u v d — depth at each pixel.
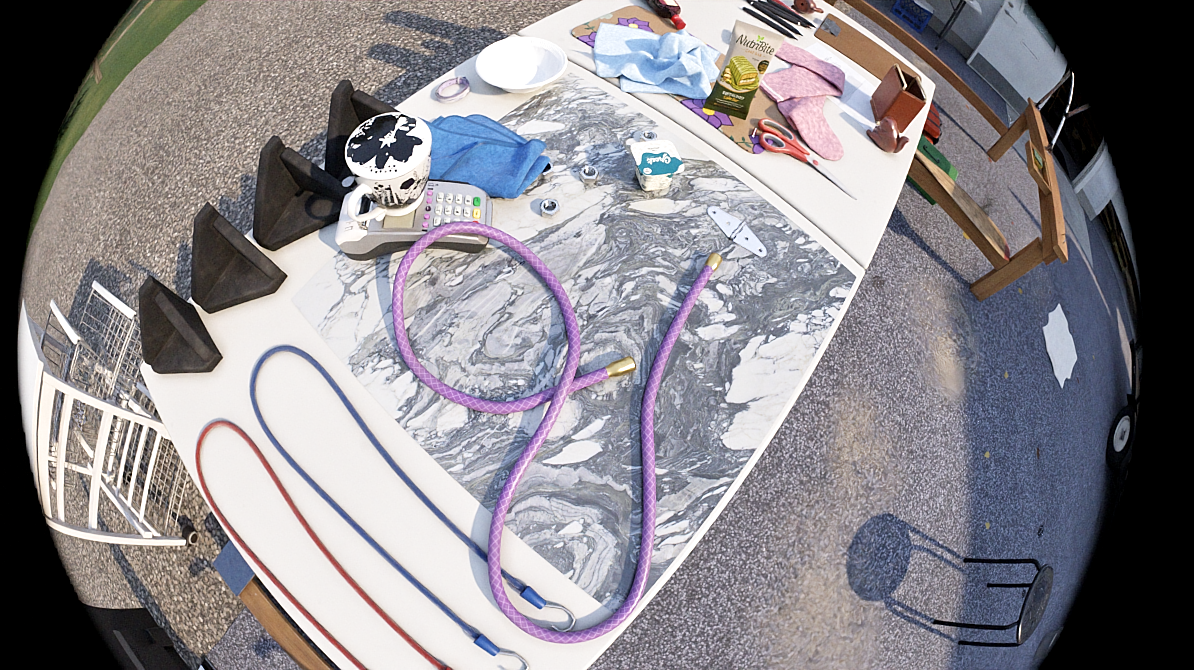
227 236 0.469
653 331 0.556
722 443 0.518
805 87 0.729
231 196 1.426
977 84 2.345
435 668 0.410
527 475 0.492
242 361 0.504
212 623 0.929
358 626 0.417
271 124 1.555
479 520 0.473
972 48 2.369
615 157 0.640
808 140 0.683
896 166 0.710
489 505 0.478
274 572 0.424
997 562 0.971
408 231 0.515
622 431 0.515
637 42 0.736
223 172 1.464
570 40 0.735
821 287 0.598
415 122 0.441
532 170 0.596
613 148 0.646
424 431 0.498
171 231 1.361
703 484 0.501
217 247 0.488
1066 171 2.326
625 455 0.506
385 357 0.522
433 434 0.498
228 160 1.486
